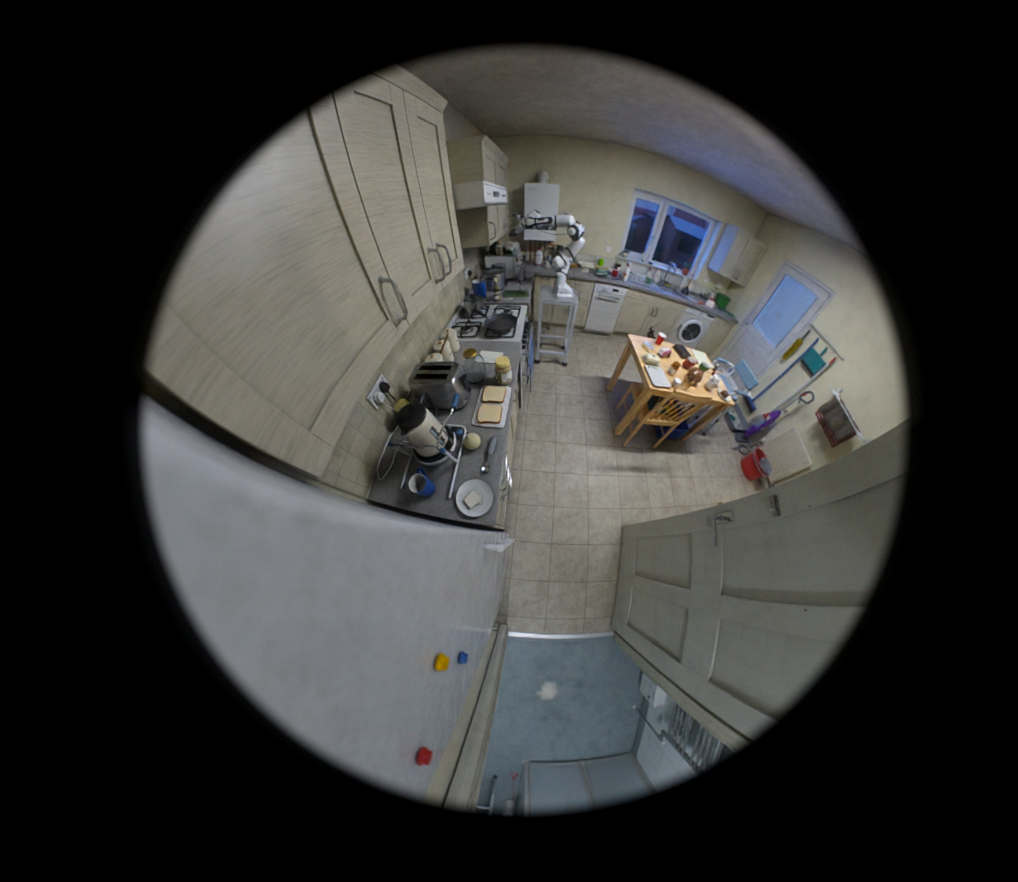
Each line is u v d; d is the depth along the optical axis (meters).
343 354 0.318
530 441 1.884
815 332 0.759
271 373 0.171
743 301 1.685
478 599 0.461
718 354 2.390
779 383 1.342
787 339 1.140
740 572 0.393
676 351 1.506
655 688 0.579
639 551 1.132
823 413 0.710
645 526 1.141
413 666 0.125
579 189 1.410
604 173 1.181
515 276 1.820
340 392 0.321
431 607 0.195
